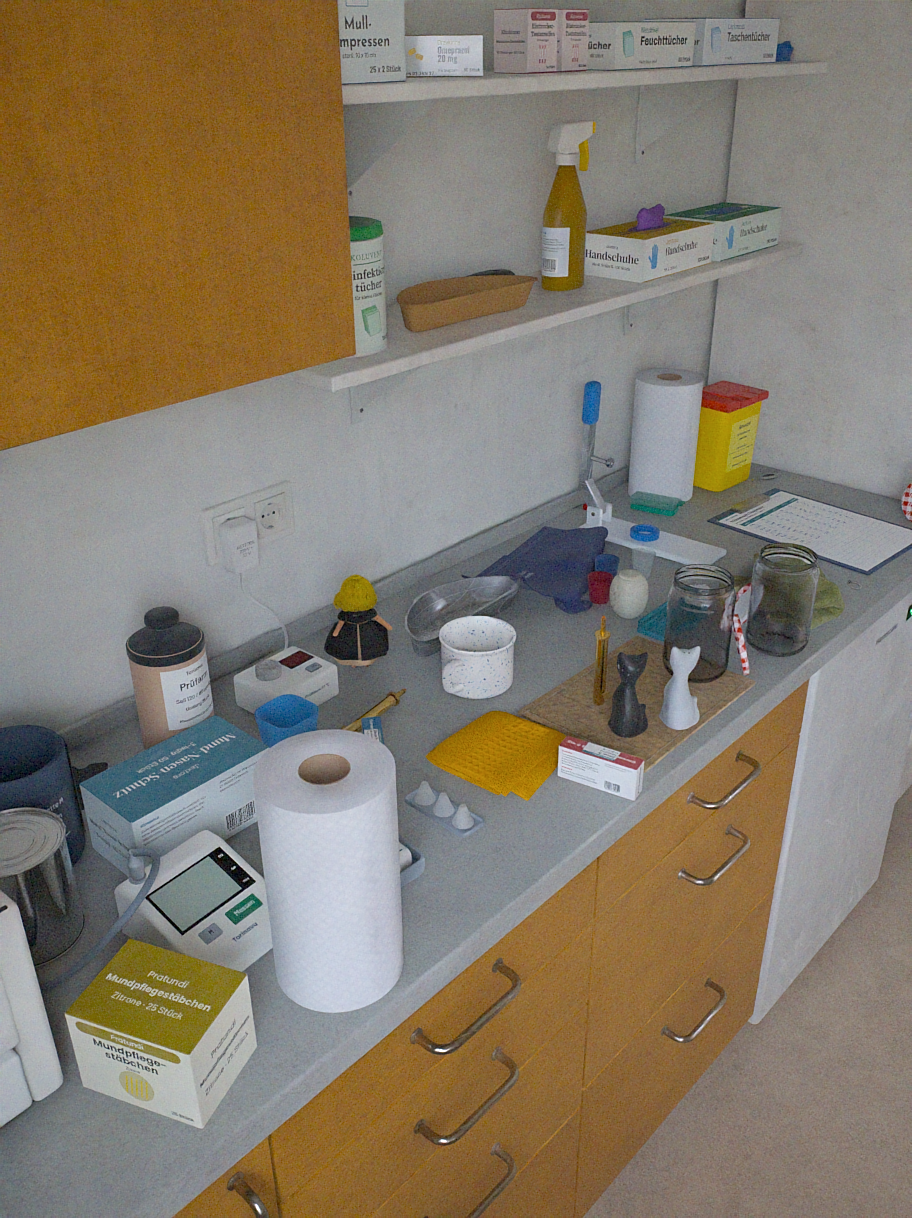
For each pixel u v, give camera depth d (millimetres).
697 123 2015
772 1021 2110
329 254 1061
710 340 2299
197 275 959
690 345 2245
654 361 2161
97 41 830
